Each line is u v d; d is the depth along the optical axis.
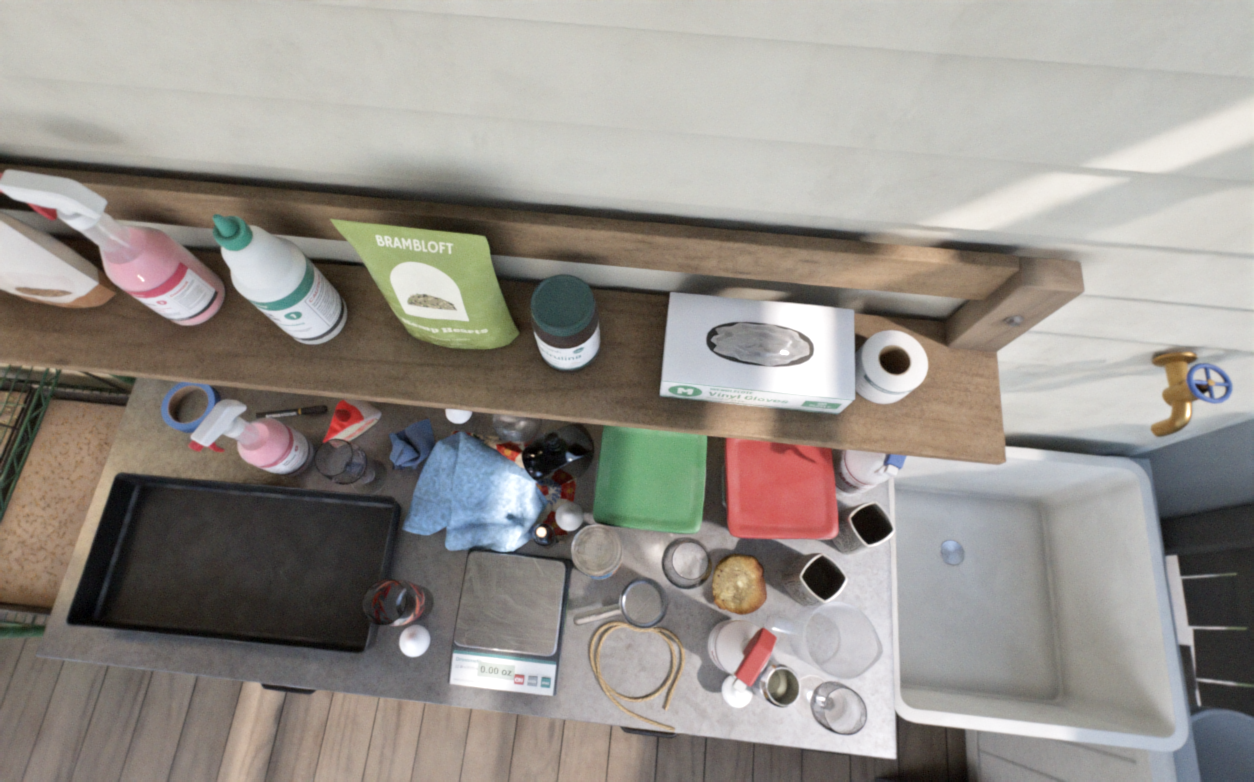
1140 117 0.561
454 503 1.209
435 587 1.211
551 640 1.117
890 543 1.291
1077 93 0.547
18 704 1.970
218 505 1.257
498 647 1.113
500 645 1.114
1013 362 1.061
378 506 1.254
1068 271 0.743
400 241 0.709
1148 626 1.268
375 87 0.621
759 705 1.145
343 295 0.937
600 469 1.173
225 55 0.605
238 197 0.779
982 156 0.618
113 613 1.194
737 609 1.163
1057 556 1.531
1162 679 1.224
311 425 1.311
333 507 1.255
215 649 1.178
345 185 0.788
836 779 1.898
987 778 1.813
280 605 1.198
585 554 1.120
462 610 1.133
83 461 1.661
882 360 0.900
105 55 0.620
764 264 0.793
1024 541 1.571
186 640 1.183
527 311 0.928
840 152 0.645
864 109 0.584
